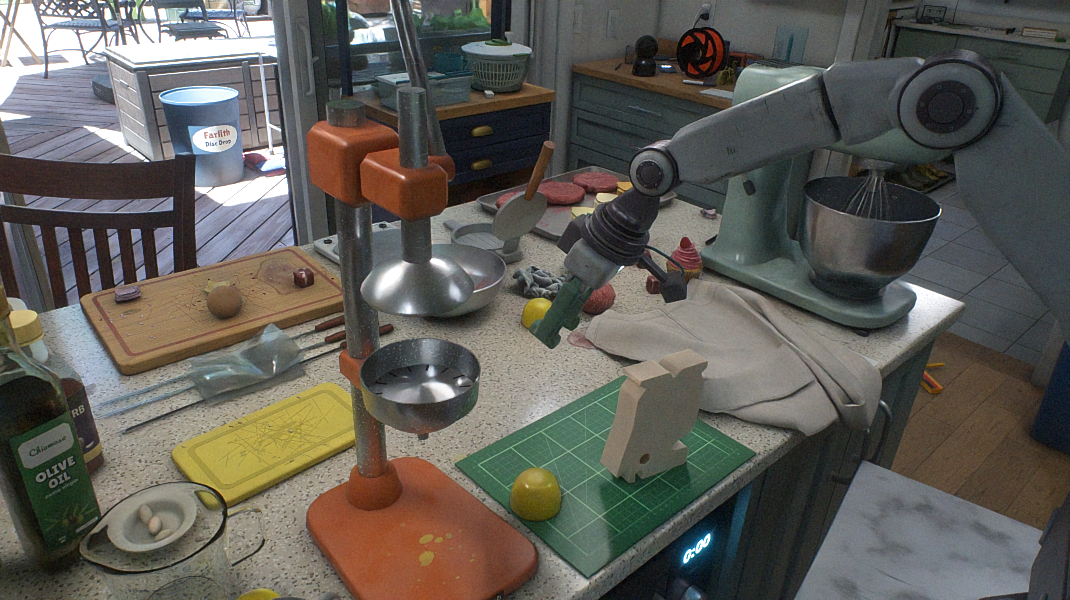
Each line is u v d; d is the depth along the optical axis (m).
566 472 0.870
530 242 1.470
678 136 0.670
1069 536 0.664
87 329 1.110
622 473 0.841
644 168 0.688
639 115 3.085
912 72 0.555
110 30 6.394
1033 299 3.423
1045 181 0.539
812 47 3.054
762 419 0.968
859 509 0.957
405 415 0.601
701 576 1.073
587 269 0.738
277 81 2.984
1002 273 3.666
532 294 1.260
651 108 3.029
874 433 1.312
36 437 0.652
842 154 3.199
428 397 0.636
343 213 0.635
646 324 1.187
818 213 1.184
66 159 4.569
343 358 0.712
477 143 2.615
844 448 1.218
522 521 0.797
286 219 3.878
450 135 2.532
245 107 4.733
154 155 4.469
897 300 1.238
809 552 1.311
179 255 1.642
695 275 1.326
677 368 0.816
